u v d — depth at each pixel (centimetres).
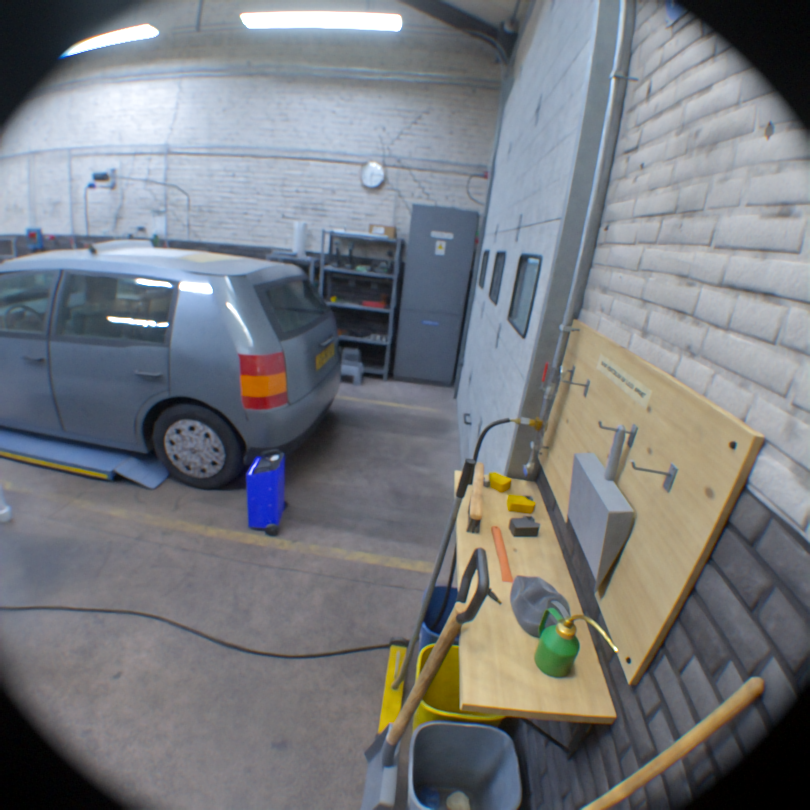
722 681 49.5
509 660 83.8
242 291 248.9
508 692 76.9
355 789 128.2
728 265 62.6
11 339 250.5
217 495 275.0
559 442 129.8
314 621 193.4
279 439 263.5
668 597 63.5
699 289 70.0
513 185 266.9
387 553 242.8
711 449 59.3
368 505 284.3
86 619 173.0
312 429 313.9
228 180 498.1
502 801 109.4
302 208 503.9
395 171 479.6
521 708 73.9
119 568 204.6
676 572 62.7
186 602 192.6
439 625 180.3
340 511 274.7
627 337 96.8
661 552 67.9
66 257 254.1
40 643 155.8
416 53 431.0
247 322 244.7
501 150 364.6
